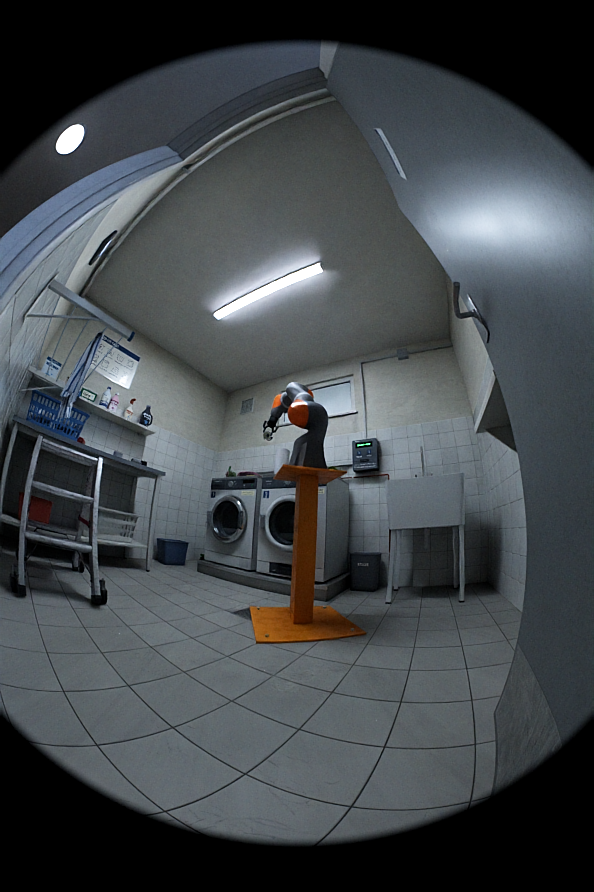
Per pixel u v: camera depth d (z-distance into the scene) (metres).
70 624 0.484
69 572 0.996
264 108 0.354
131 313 2.127
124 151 0.510
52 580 0.759
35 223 0.178
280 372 3.270
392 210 1.179
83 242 0.516
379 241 1.458
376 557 1.822
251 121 0.504
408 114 0.124
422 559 1.837
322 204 1.214
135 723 0.201
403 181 0.501
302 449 1.322
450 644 0.665
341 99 0.258
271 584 1.729
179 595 1.288
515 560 0.951
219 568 2.004
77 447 1.343
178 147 0.495
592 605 0.085
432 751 0.159
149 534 1.797
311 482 1.308
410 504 1.526
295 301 2.139
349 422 2.627
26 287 0.293
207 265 1.716
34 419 1.150
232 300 2.122
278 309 2.241
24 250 0.190
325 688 0.500
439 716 0.275
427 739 0.204
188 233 1.387
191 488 2.953
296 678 0.560
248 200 1.180
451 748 0.145
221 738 0.245
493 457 1.455
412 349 2.522
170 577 1.689
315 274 1.835
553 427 0.234
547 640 0.154
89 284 1.436
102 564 1.472
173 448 2.787
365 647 0.781
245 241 1.524
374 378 2.646
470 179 0.163
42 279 0.378
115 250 1.276
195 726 0.266
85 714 0.140
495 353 0.443
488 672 0.385
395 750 0.197
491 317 0.394
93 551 0.855
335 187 1.073
